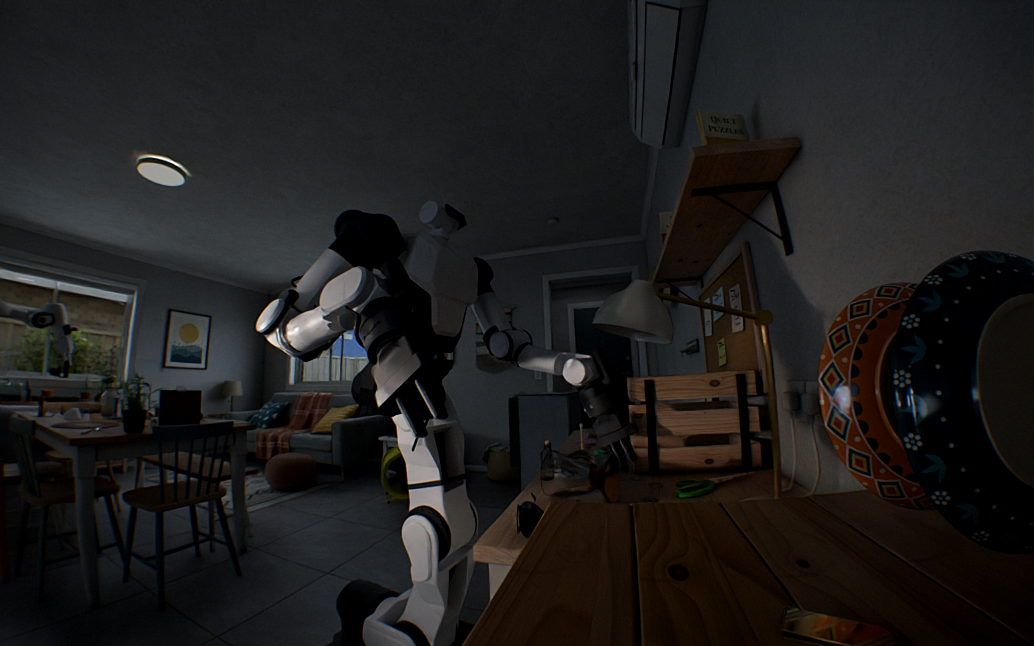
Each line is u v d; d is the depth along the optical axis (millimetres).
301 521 2098
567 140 2032
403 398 443
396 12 1155
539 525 302
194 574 1274
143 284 3168
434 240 840
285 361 4626
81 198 1911
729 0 682
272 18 1078
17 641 552
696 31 912
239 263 3690
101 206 2077
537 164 2276
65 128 1271
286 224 2866
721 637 138
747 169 626
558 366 944
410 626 746
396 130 1857
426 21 1212
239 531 1579
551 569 224
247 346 4505
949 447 127
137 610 926
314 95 1519
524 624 165
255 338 4645
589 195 2706
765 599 161
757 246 813
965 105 220
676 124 1354
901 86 294
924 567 146
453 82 1549
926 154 283
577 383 846
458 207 2826
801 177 564
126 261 2991
